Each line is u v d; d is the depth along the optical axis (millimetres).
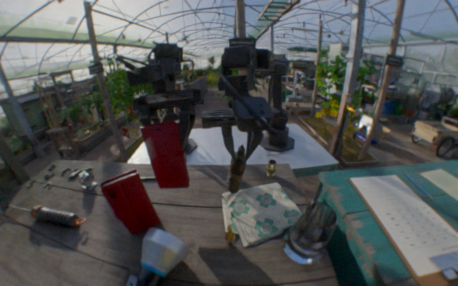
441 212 217
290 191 392
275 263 235
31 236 247
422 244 177
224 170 498
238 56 239
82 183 406
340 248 307
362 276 213
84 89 4769
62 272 195
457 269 114
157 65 221
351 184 376
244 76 254
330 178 414
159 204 381
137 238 290
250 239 281
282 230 288
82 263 220
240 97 171
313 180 1593
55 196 385
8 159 393
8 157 394
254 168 496
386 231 228
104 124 3221
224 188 426
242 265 239
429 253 159
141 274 183
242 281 213
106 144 2789
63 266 206
